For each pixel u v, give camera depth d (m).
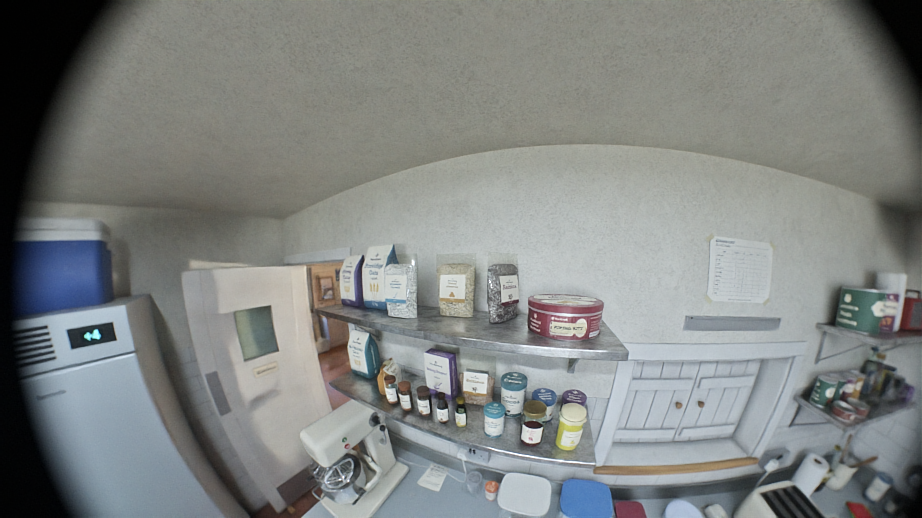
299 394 1.151
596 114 0.386
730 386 0.514
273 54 0.143
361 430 0.624
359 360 0.746
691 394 0.593
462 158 0.663
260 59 0.139
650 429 0.653
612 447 0.693
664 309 0.514
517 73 0.293
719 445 0.504
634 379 0.666
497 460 0.761
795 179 0.270
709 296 0.454
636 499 0.558
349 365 3.404
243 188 0.551
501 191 0.636
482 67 0.280
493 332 0.477
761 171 0.328
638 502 0.498
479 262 0.686
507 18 0.176
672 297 0.502
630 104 0.322
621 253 0.544
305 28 0.128
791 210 0.297
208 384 0.570
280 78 0.194
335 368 3.203
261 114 0.255
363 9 0.133
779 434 0.330
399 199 0.763
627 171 0.504
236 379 0.736
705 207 0.432
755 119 0.199
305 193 0.796
